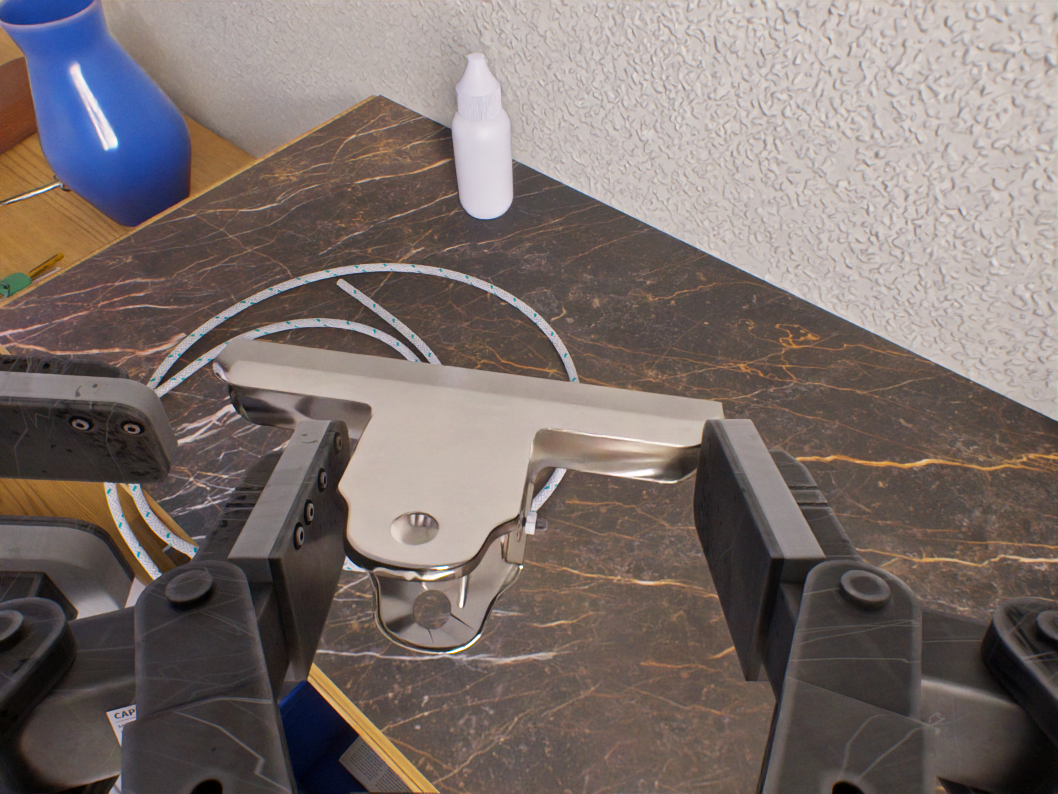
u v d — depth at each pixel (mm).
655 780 250
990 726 78
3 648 76
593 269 407
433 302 395
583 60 388
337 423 119
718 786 248
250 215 447
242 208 451
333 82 558
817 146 330
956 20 265
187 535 315
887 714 63
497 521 106
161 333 387
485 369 365
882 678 72
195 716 63
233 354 138
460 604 129
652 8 342
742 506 101
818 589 83
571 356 369
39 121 559
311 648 103
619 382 357
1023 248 299
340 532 120
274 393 143
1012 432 332
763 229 378
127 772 59
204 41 656
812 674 73
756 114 340
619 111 393
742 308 385
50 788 82
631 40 361
